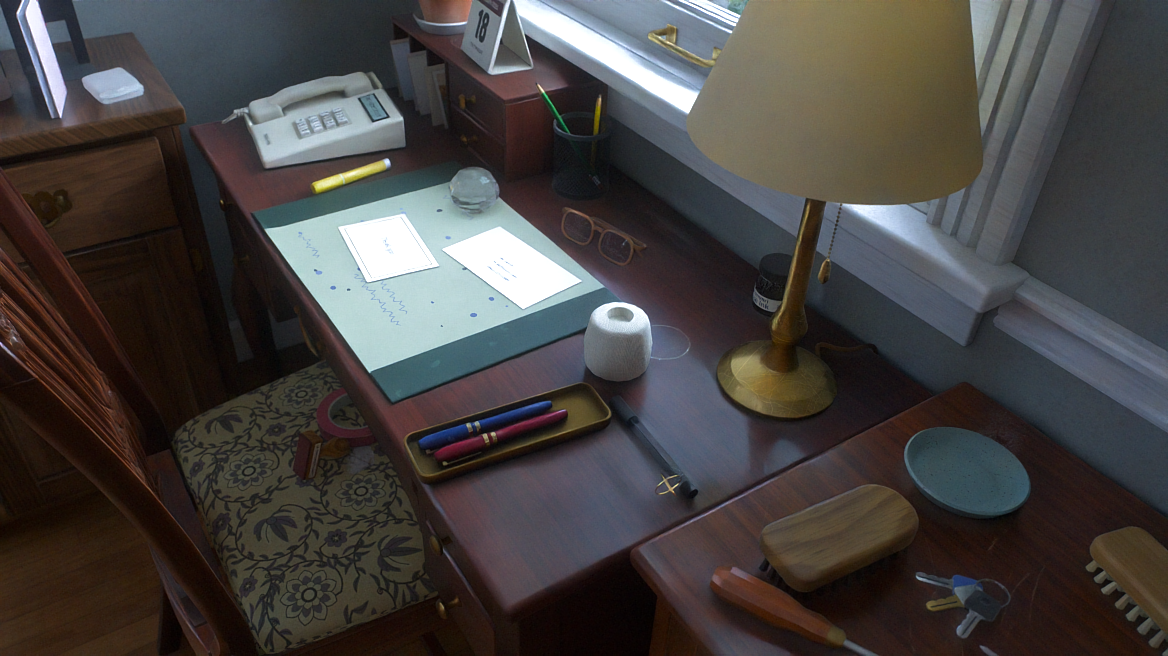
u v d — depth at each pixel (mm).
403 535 1136
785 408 897
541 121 1255
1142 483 795
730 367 940
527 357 966
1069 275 794
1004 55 768
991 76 785
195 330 1600
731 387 922
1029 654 649
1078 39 702
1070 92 730
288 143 1301
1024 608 681
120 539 1688
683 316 1036
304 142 1298
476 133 1318
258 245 1318
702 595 680
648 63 1213
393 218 1182
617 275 1100
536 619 775
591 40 1277
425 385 917
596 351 913
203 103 1767
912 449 790
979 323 889
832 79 656
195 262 1550
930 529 740
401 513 1162
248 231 1338
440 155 1344
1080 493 779
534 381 935
